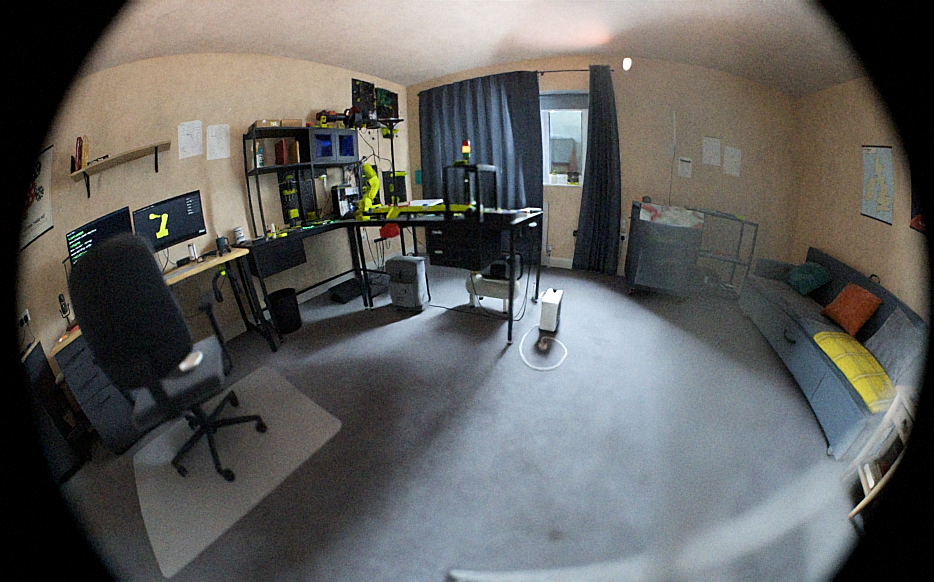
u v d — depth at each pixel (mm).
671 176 2060
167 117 749
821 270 905
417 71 2435
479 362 1475
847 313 537
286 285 2151
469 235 1457
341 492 736
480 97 2475
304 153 1851
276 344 1633
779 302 1109
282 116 1662
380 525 640
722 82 1317
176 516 365
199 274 1368
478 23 1484
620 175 2242
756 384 974
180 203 981
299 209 2113
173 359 504
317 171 2179
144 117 565
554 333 1721
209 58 803
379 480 805
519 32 1615
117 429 422
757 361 1144
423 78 2670
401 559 536
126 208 619
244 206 1623
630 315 1888
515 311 2037
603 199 2404
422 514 692
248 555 397
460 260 1548
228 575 286
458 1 1158
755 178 1561
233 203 1525
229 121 1248
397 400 1205
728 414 54
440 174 3123
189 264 1126
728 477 588
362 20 1230
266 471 744
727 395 52
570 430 999
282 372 1351
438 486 797
